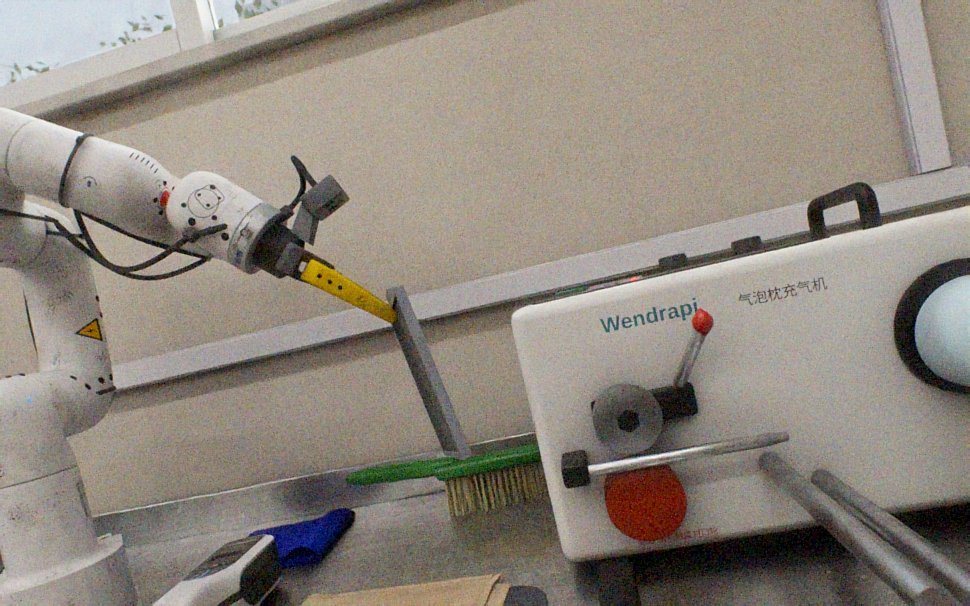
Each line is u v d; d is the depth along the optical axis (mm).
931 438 435
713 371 454
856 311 437
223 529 890
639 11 766
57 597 570
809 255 439
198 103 864
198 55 827
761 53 748
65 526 600
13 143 573
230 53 822
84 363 704
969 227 422
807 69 742
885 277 432
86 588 587
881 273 432
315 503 865
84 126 893
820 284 439
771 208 759
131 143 884
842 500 396
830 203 516
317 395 868
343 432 866
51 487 595
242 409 887
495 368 826
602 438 440
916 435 436
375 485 849
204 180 595
